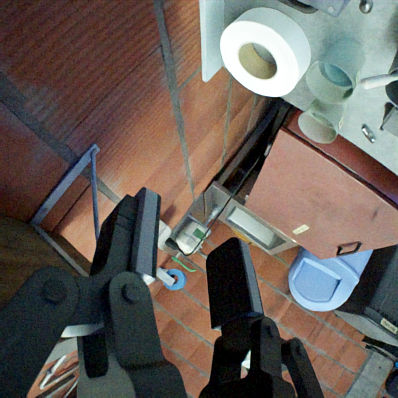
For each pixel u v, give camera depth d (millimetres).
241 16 381
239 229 1845
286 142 617
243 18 367
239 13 408
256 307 94
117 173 546
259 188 955
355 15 286
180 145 752
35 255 293
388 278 1649
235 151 1476
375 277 1765
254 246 2393
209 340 2162
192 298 2278
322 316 2169
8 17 186
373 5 257
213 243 2417
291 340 94
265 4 362
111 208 616
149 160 640
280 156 687
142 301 62
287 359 89
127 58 365
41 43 235
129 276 64
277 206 983
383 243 672
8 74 224
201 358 2113
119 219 81
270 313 2207
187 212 1316
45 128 315
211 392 81
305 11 274
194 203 1328
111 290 58
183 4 381
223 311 101
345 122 465
